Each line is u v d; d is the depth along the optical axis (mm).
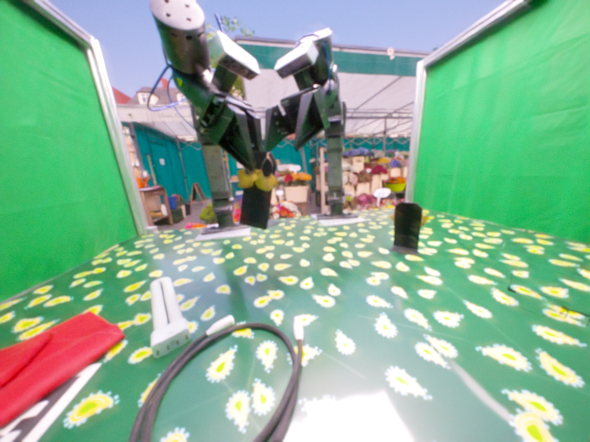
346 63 2242
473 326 258
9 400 184
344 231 679
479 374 199
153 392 194
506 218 631
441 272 390
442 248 500
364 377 202
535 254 441
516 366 205
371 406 177
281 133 406
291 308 311
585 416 163
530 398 177
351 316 287
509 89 600
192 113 519
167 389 201
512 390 184
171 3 227
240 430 166
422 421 165
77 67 581
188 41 237
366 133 7759
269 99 3602
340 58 2215
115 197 679
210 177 626
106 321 303
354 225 744
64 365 217
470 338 240
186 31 227
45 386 199
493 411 169
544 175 544
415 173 975
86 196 569
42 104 473
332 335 256
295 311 303
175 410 183
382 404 178
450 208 818
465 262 423
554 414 165
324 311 300
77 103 573
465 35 675
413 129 934
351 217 815
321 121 336
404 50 2352
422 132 922
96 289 398
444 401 178
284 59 351
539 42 527
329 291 349
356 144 7658
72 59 568
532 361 209
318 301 324
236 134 305
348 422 167
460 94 739
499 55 614
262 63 2065
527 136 564
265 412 177
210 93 264
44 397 200
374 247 529
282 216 2570
